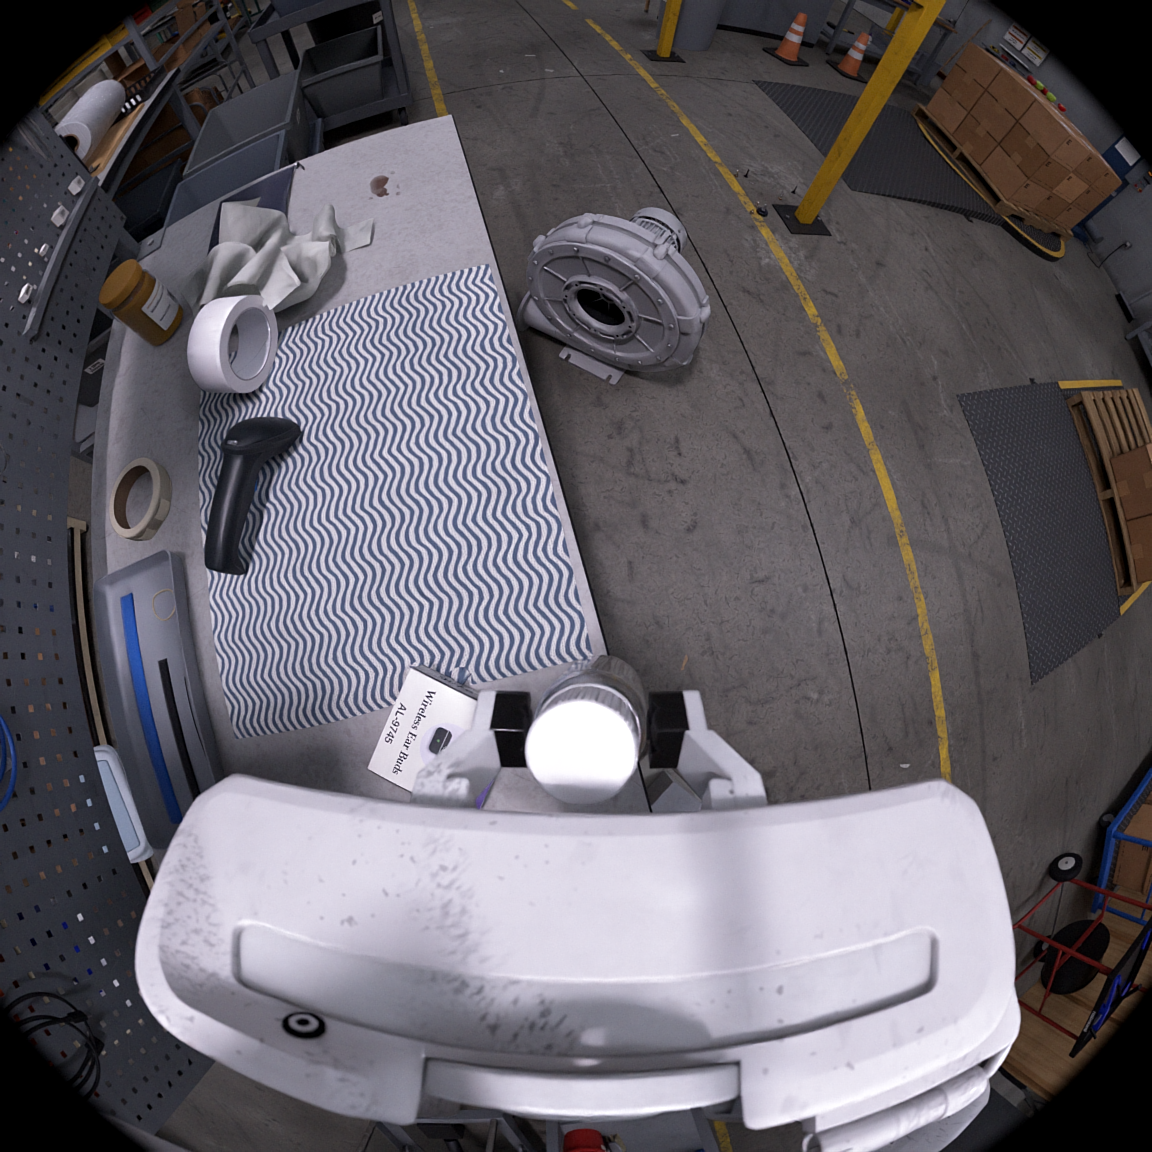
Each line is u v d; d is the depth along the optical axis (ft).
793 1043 0.175
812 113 5.633
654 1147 3.075
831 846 0.287
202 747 1.369
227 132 3.444
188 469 1.497
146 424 1.511
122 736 1.303
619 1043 0.197
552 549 1.509
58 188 0.772
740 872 0.281
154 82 1.881
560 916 0.264
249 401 1.532
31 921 0.501
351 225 1.643
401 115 4.908
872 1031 0.166
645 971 0.231
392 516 1.502
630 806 1.431
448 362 1.570
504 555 1.502
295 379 1.547
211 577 1.454
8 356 0.799
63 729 0.987
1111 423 4.934
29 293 0.804
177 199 2.796
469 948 0.245
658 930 0.253
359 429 1.532
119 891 0.943
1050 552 4.715
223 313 1.205
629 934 0.252
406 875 0.285
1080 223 5.833
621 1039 0.199
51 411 1.092
